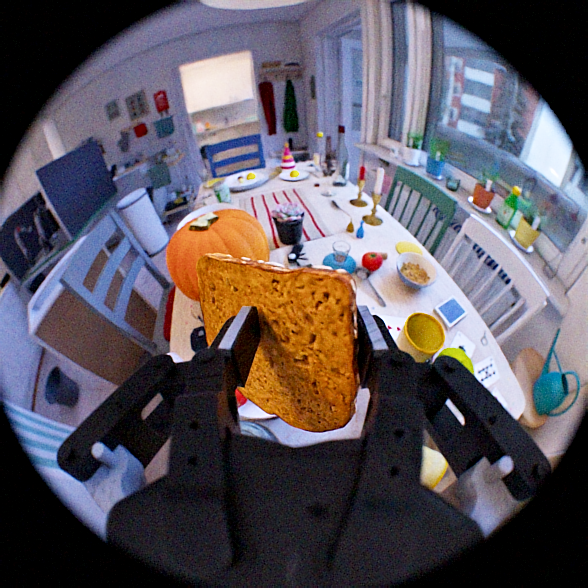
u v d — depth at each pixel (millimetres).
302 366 98
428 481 163
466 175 695
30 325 386
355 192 850
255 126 3301
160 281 904
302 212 559
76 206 955
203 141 3228
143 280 1674
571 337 262
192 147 2137
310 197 828
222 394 50
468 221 508
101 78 728
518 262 362
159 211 2142
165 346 734
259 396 130
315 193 853
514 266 380
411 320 329
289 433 305
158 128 1682
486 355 342
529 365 370
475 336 378
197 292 369
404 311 447
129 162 1733
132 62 805
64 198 795
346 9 465
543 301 284
